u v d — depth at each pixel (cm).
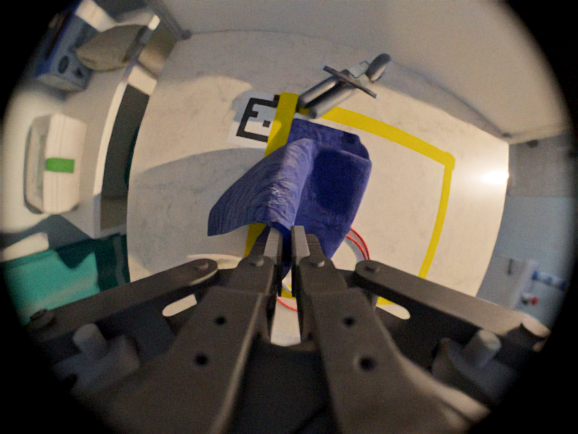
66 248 25.6
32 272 15.4
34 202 14.4
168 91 24.8
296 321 27.2
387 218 25.7
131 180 26.1
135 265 27.3
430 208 25.5
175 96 24.9
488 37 9.4
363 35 20.0
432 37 14.3
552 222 32.9
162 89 24.8
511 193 58.2
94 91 20.1
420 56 19.1
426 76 22.9
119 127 41.6
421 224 25.7
